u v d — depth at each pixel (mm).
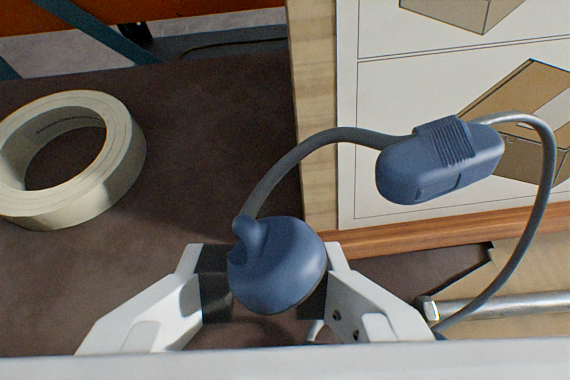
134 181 225
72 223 207
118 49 324
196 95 268
